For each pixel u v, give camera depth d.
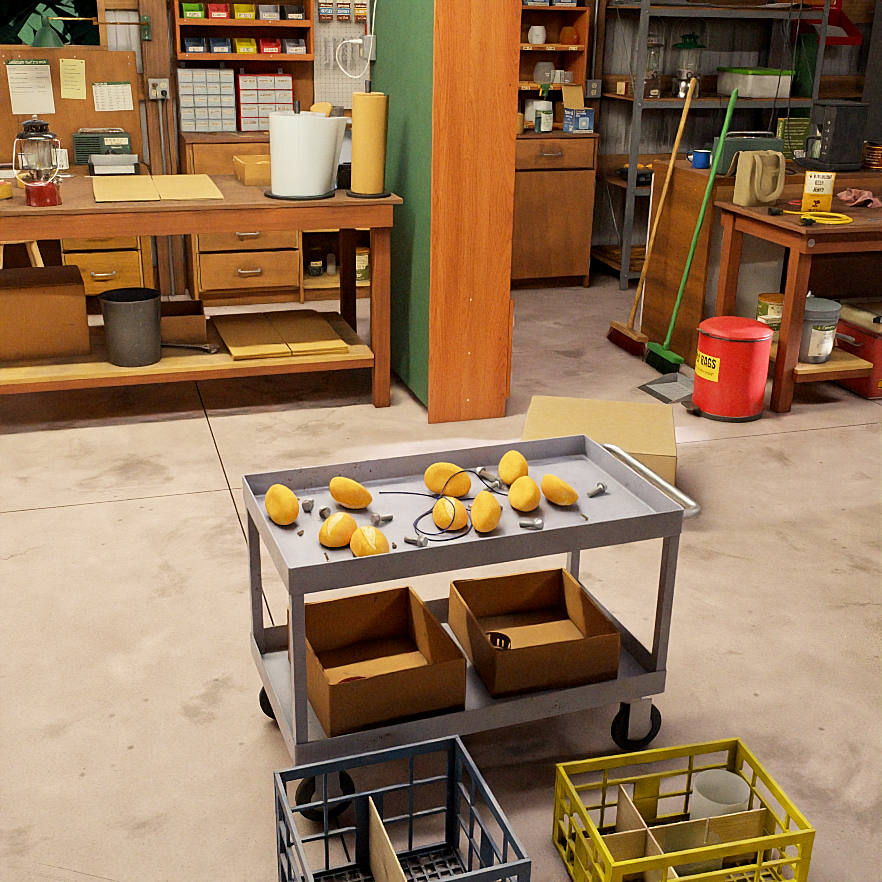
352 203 4.316
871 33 7.396
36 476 3.949
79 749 2.512
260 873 2.164
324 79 6.377
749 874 2.187
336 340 4.679
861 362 4.764
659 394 4.916
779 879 2.155
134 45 6.084
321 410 4.653
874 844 2.273
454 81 4.069
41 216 3.996
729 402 4.580
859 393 4.957
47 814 2.309
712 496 3.901
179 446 4.243
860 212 4.774
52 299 4.388
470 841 2.111
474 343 4.459
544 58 6.742
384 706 2.282
